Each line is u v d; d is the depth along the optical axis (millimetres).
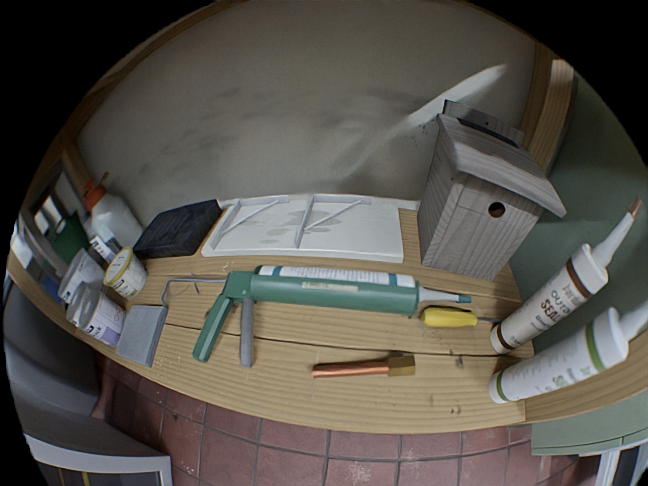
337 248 348
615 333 60
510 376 209
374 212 395
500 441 375
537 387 160
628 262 82
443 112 197
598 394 96
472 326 299
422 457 383
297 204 414
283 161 381
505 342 253
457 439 393
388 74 187
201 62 108
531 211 188
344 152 357
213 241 350
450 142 169
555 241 274
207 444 389
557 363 131
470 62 110
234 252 363
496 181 158
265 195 467
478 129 181
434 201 284
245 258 368
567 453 165
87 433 168
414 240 385
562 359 125
